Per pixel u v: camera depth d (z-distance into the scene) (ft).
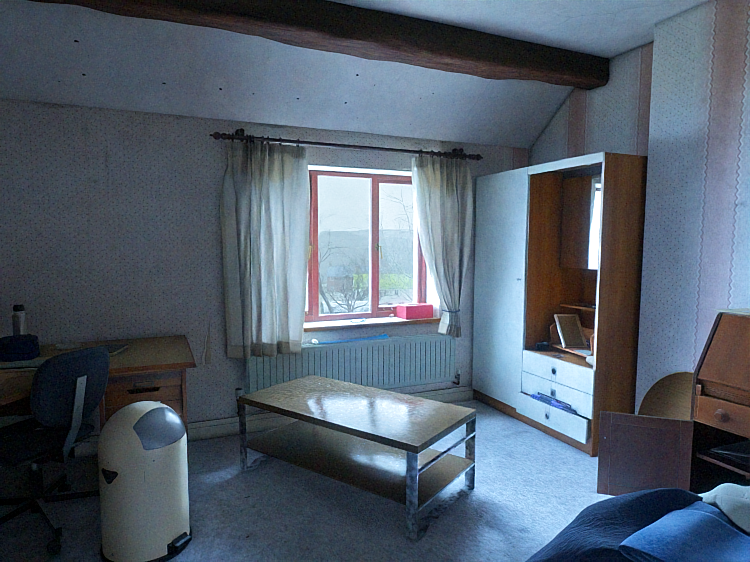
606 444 8.189
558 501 8.509
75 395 7.131
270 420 11.756
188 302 10.864
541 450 10.596
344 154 11.989
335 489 8.906
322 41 9.149
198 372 11.072
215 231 10.963
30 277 9.674
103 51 9.010
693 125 9.161
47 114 9.561
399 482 8.039
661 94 9.710
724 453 7.740
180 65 9.583
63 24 8.475
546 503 8.443
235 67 9.896
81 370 7.149
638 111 10.986
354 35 9.161
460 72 10.832
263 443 9.584
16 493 8.741
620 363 10.346
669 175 9.618
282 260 11.160
